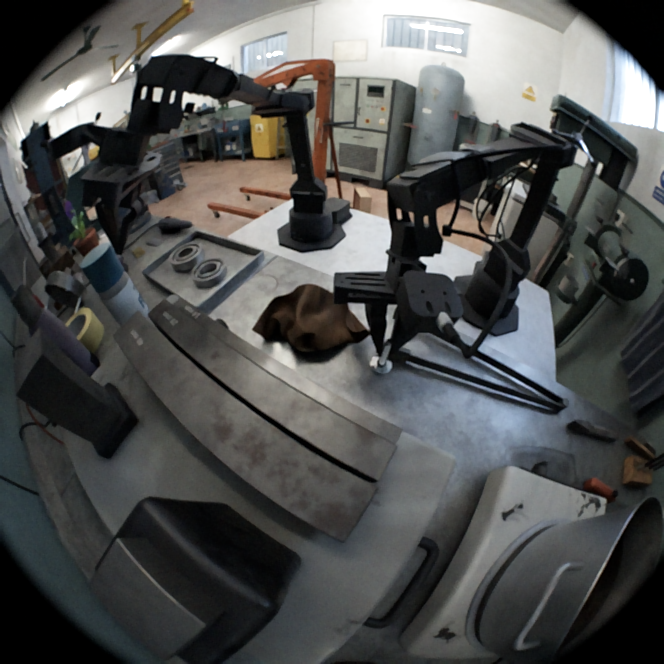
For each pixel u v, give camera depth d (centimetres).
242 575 6.0
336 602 10.5
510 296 47.5
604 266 49.5
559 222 92.4
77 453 14.4
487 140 231.2
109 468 14.7
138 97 10.8
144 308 30.8
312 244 67.9
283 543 13.7
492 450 28.2
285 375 19.8
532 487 18.8
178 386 15.8
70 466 20.0
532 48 84.0
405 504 16.0
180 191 322.7
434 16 114.6
